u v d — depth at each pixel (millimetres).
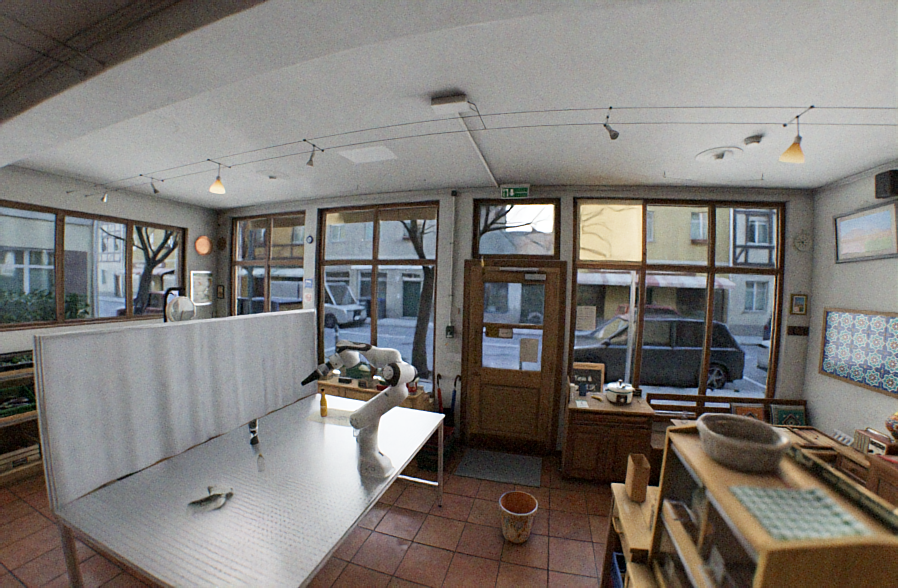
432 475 3110
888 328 2045
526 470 3233
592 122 2008
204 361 1869
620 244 3361
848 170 2251
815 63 1208
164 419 1610
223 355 1992
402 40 1319
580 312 3558
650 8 1065
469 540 2232
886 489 1544
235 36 1017
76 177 2871
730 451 859
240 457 1719
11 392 2374
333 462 1782
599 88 1624
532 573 1928
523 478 3081
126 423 1420
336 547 1194
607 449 2916
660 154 2401
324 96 1760
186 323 1713
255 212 4546
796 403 2848
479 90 1722
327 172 3133
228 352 2029
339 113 1970
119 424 1393
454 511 2567
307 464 1732
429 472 3163
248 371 2209
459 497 2766
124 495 1263
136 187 3331
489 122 2104
